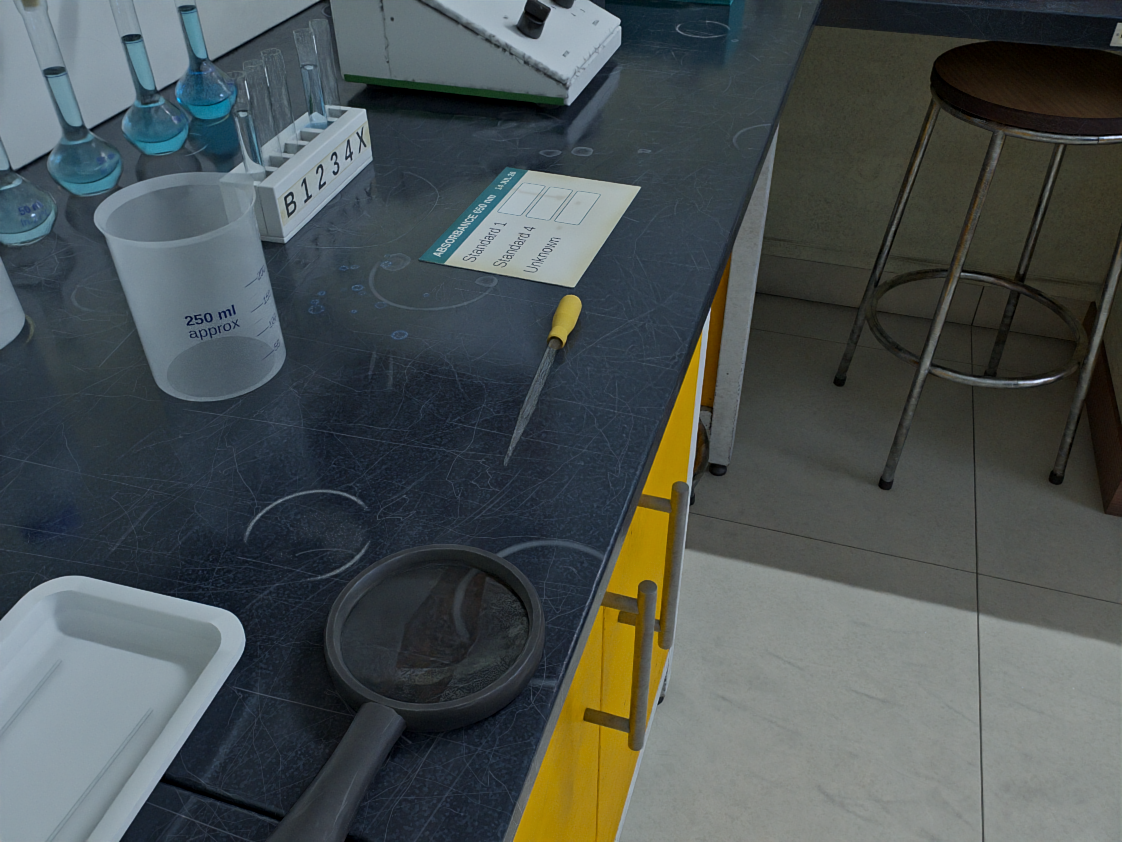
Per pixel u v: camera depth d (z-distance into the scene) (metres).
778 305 2.137
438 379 0.509
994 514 1.618
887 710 1.322
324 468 0.455
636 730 0.660
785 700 1.336
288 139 0.661
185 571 0.404
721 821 1.198
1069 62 1.422
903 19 1.203
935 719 1.310
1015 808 1.209
